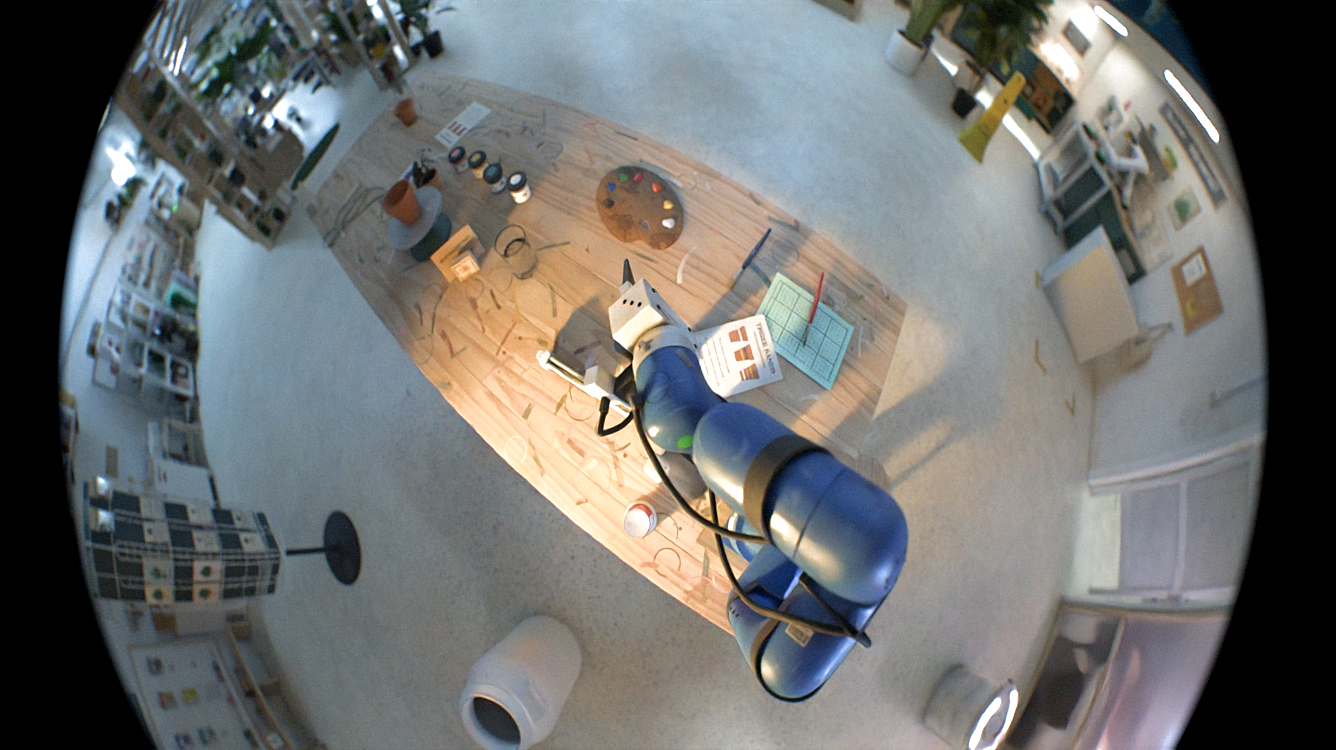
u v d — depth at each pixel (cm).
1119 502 125.2
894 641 126.1
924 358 159.5
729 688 125.0
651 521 65.5
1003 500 139.3
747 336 80.7
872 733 113.1
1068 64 145.8
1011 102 141.2
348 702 109.3
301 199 202.8
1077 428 146.3
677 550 70.5
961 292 169.7
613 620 133.4
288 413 153.0
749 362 79.4
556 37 230.0
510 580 136.6
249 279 185.2
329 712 103.7
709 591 68.4
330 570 131.2
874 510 19.7
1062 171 181.6
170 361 119.5
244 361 163.3
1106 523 123.3
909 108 212.9
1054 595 118.2
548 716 80.9
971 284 171.4
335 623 123.1
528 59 221.9
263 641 107.5
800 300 83.1
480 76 220.0
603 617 133.6
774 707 121.6
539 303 83.5
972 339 162.4
